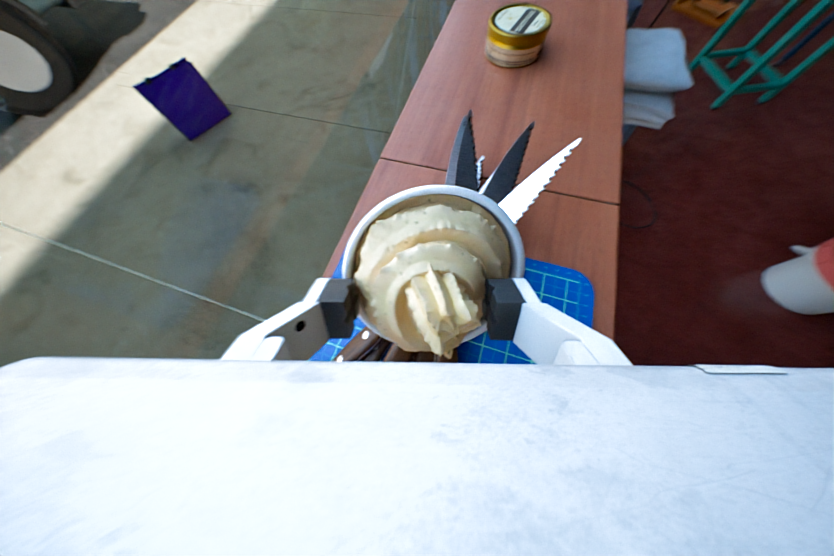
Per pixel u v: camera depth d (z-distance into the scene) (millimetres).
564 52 458
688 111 1756
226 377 52
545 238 320
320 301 87
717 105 1708
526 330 85
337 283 96
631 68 714
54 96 2355
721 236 1394
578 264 304
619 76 422
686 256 1367
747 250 1353
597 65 437
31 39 2169
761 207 1441
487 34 451
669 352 1198
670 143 1663
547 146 377
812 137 1593
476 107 422
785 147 1581
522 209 227
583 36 471
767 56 1449
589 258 306
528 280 298
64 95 2406
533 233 324
